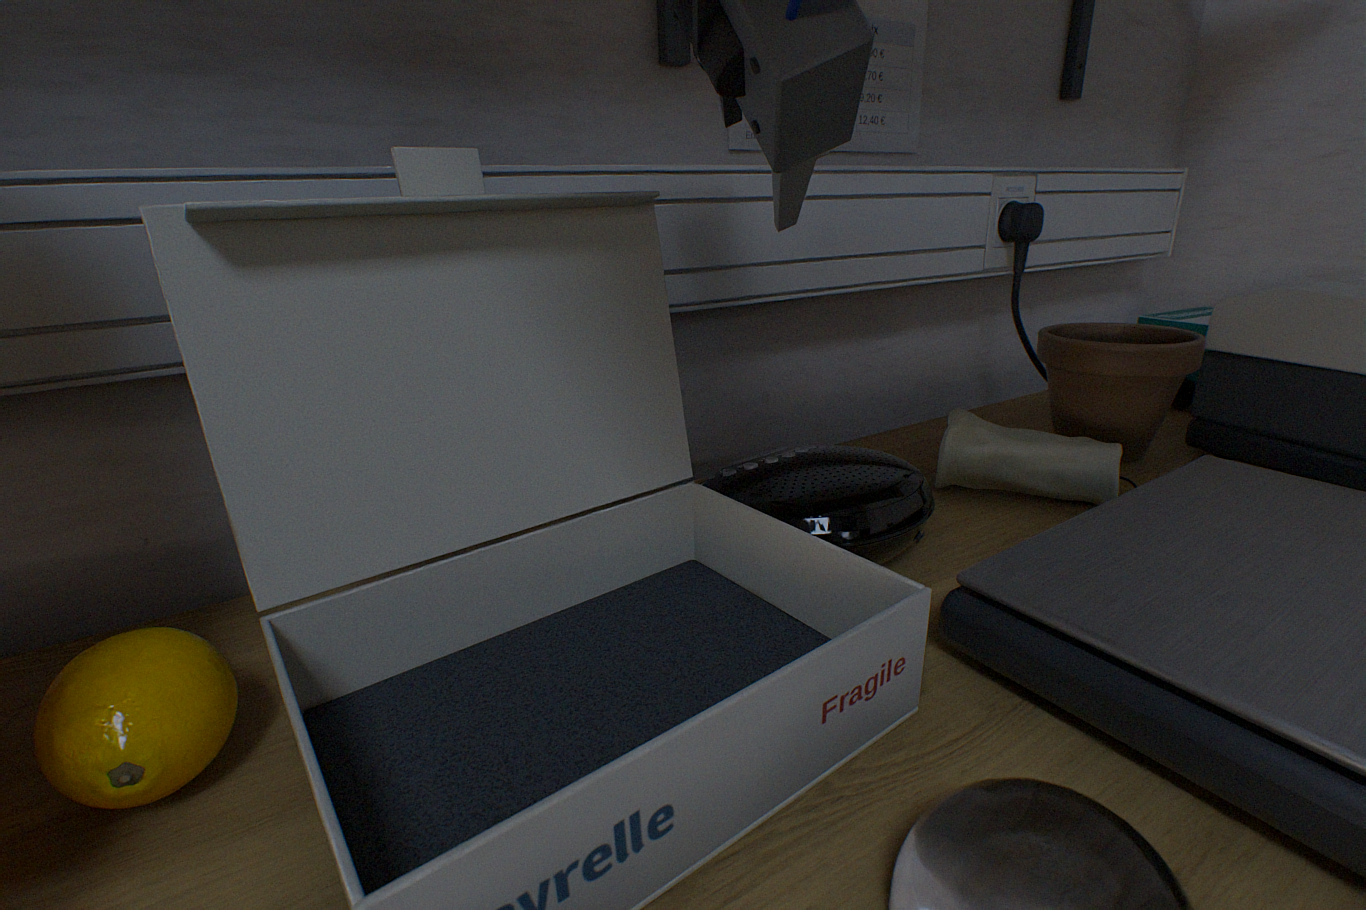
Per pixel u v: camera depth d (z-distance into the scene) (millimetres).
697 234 485
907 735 272
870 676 252
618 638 314
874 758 261
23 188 301
